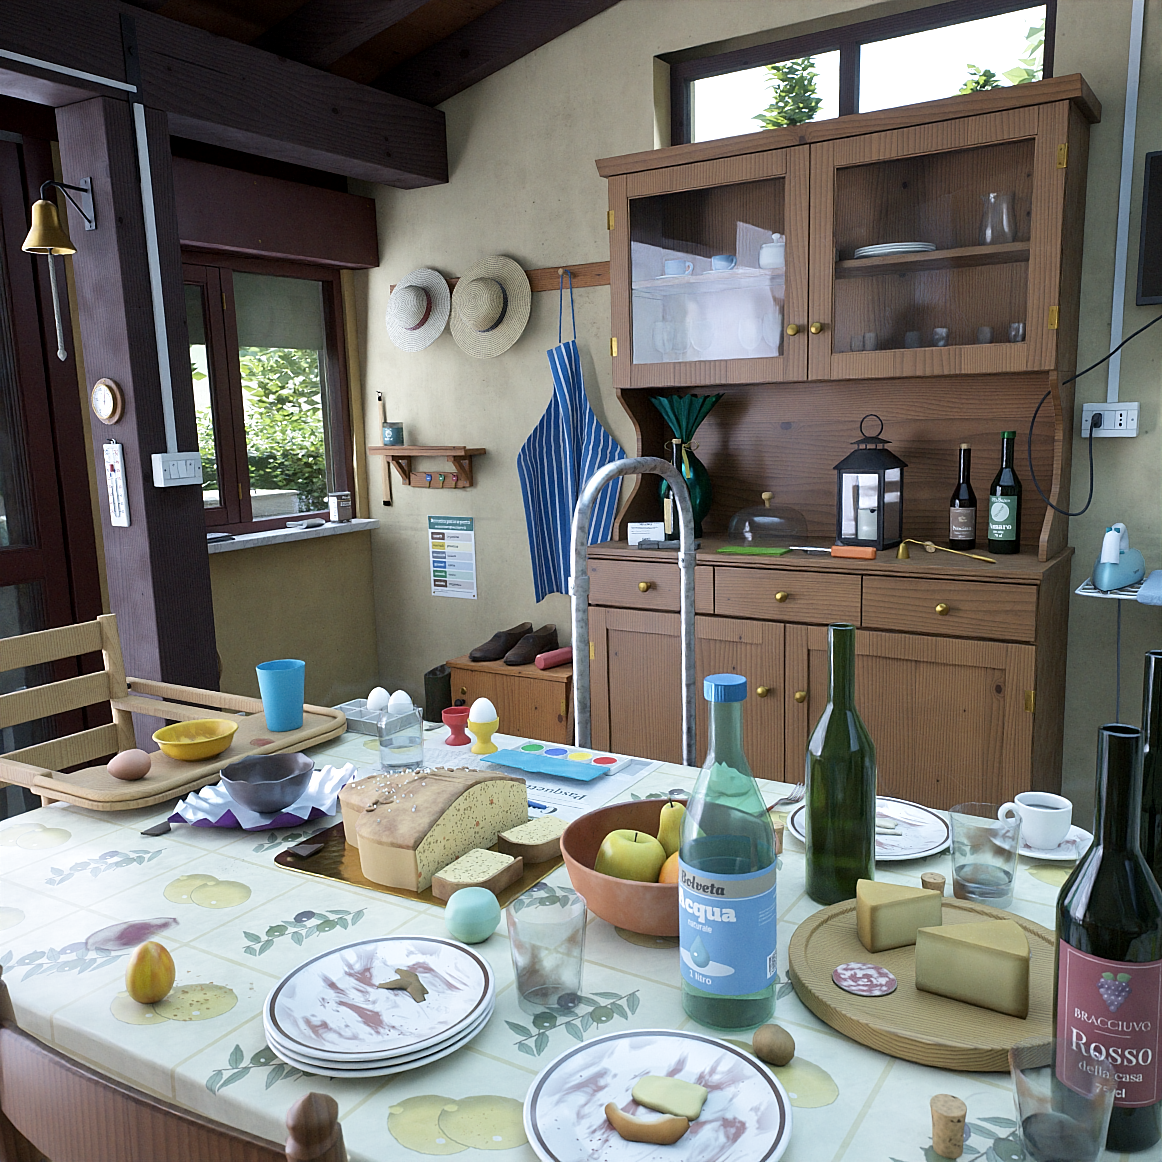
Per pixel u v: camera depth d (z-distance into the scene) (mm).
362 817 1255
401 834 1206
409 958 1019
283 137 3040
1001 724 2514
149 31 2675
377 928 1129
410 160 3478
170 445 2776
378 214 3831
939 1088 848
